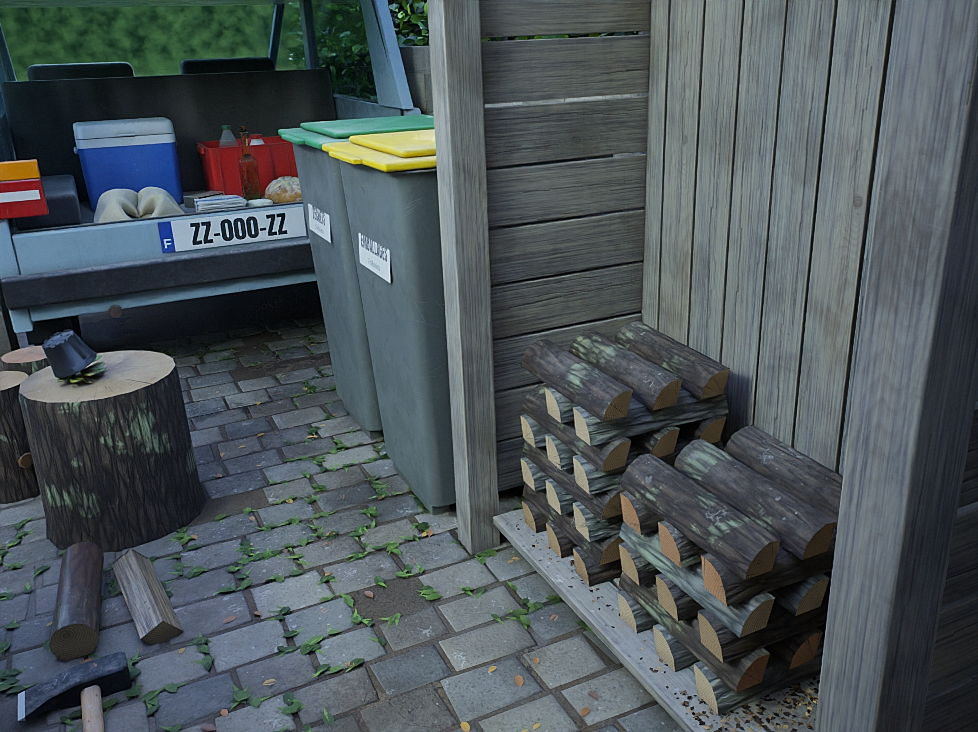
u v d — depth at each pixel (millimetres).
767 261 1665
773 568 1380
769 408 1736
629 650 1575
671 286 1962
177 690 1649
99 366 2154
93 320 4001
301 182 2643
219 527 2204
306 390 3070
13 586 1998
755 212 1673
